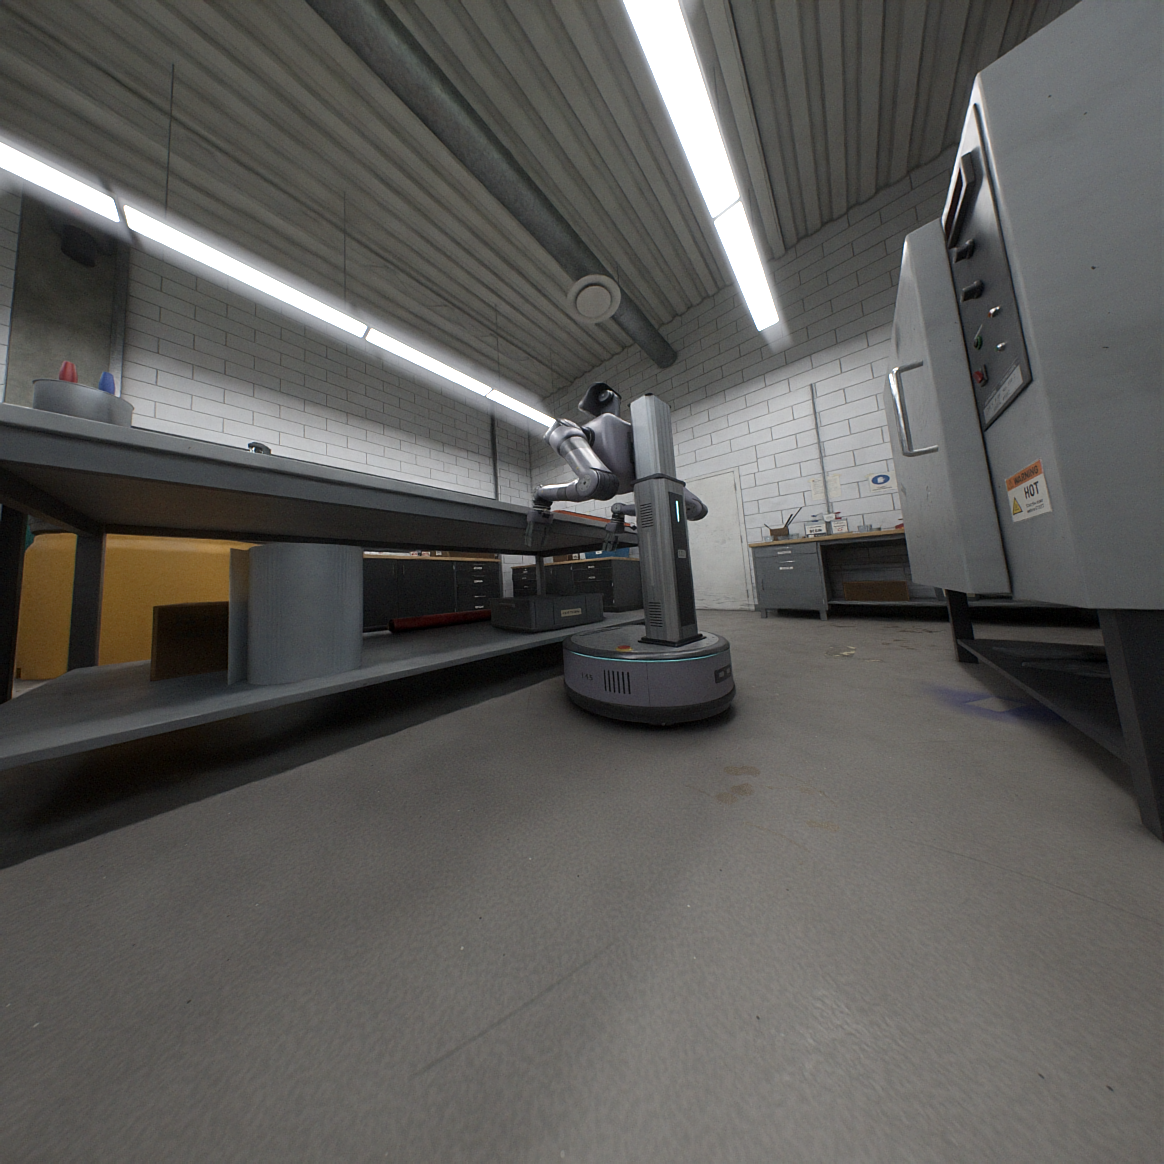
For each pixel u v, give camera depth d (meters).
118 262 2.682
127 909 0.385
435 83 1.758
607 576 3.822
